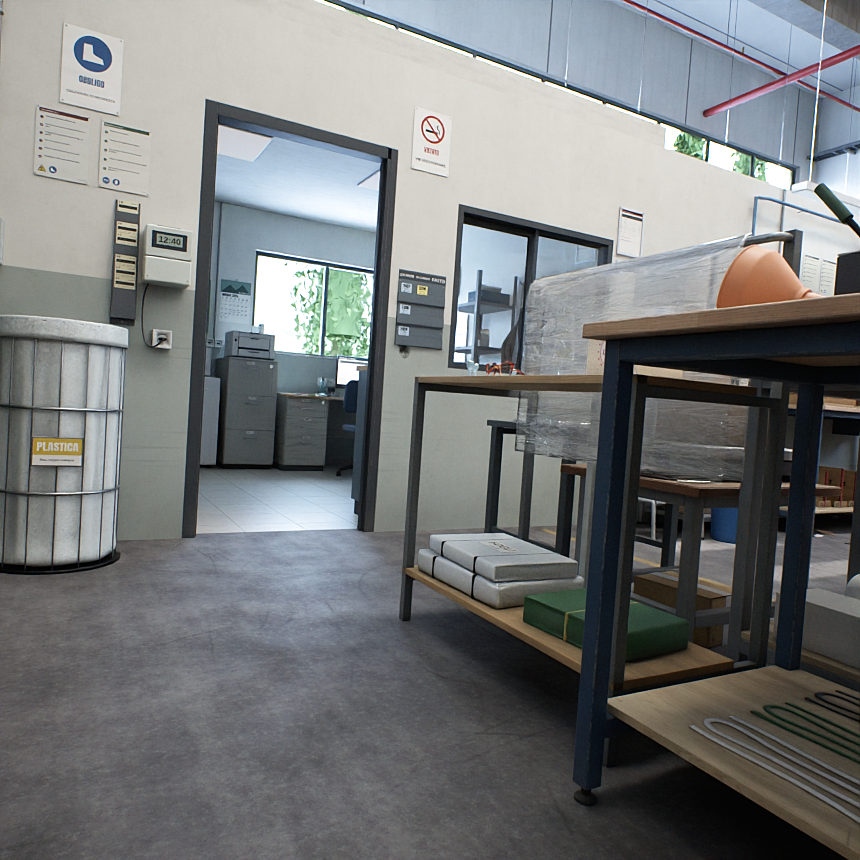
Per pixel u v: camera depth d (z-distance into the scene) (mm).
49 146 2898
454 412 3950
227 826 1127
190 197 3185
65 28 2899
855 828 935
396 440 3781
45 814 1126
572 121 4226
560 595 1772
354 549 3275
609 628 1252
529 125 4074
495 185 3986
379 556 3163
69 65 2914
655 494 2073
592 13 8734
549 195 4177
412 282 3763
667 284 2127
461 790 1279
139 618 2103
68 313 2975
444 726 1529
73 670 1693
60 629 1966
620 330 1164
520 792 1285
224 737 1416
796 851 1162
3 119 2817
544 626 1689
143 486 3167
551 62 8476
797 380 1473
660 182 4615
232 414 6245
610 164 4394
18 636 1891
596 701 1248
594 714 1247
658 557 3572
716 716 1263
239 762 1324
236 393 6250
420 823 1170
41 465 2487
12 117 2831
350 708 1587
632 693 1422
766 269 1134
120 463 2828
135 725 1441
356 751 1395
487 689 1747
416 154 3725
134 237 3057
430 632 2155
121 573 2589
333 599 2438
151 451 3174
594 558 1254
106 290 3041
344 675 1774
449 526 3983
